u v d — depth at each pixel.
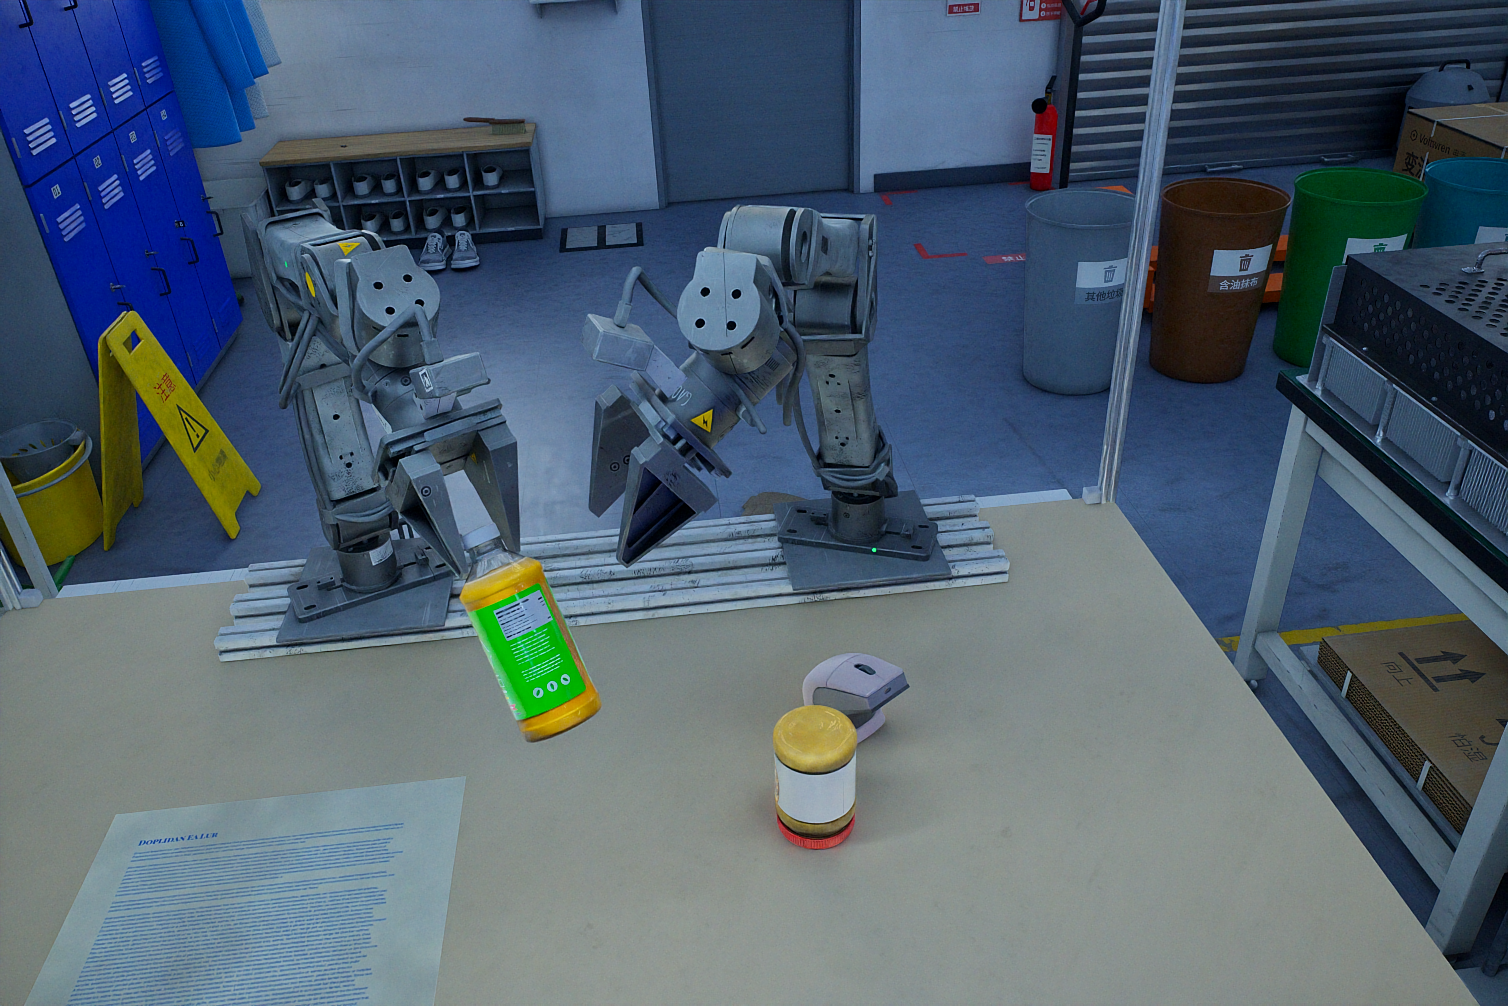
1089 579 1.391
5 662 1.353
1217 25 5.418
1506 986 1.829
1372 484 1.972
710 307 0.793
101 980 0.973
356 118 5.289
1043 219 3.485
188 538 3.255
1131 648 1.278
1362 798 2.238
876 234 1.098
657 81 5.402
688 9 5.253
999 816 1.081
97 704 1.280
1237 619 2.725
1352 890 0.991
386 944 0.991
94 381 3.314
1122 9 5.332
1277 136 5.706
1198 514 3.116
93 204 3.363
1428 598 2.759
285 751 1.202
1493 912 2.005
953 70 5.453
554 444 3.629
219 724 1.242
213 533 3.272
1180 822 1.064
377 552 1.342
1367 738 2.138
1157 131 1.283
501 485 0.914
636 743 1.187
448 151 5.066
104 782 1.175
